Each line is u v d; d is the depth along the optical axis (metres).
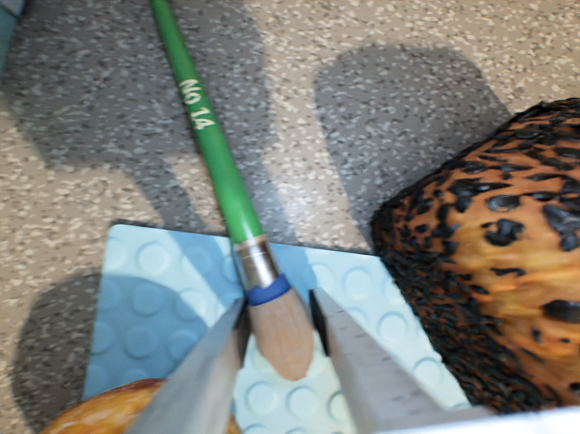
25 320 0.119
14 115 0.121
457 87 0.131
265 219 0.125
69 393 0.120
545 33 0.134
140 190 0.123
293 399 0.121
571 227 0.052
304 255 0.123
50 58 0.122
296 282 0.123
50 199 0.121
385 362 0.056
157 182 0.123
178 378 0.059
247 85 0.126
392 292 0.125
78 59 0.123
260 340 0.095
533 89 0.133
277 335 0.092
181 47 0.113
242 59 0.126
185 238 0.120
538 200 0.058
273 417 0.121
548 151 0.068
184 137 0.124
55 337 0.120
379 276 0.124
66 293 0.120
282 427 0.121
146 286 0.119
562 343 0.058
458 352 0.102
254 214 0.107
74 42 0.123
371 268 0.124
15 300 0.119
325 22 0.129
